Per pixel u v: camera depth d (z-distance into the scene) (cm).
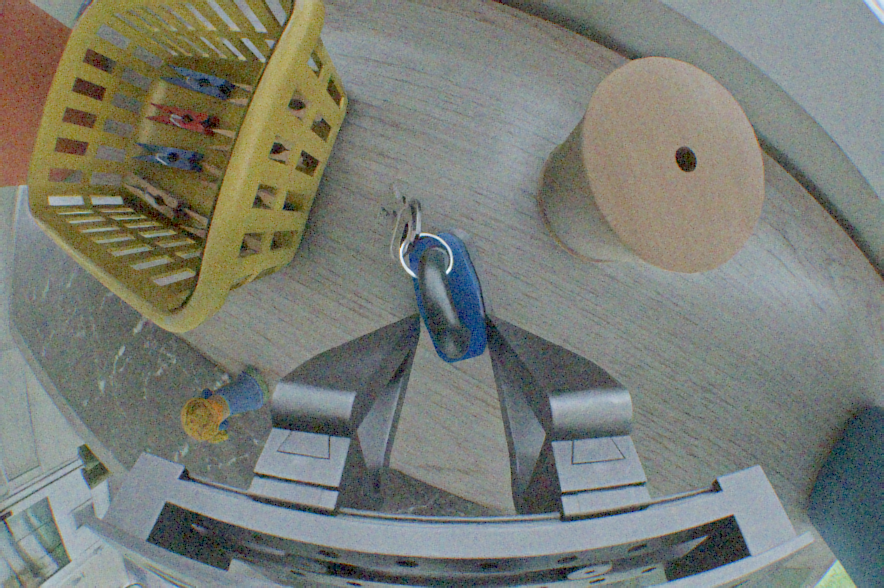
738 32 10.1
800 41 7.8
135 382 21.8
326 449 6.7
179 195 19.4
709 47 12.6
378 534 5.2
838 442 15.9
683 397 17.6
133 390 21.9
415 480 19.6
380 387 9.1
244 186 10.0
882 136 7.5
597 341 17.8
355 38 17.4
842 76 7.3
